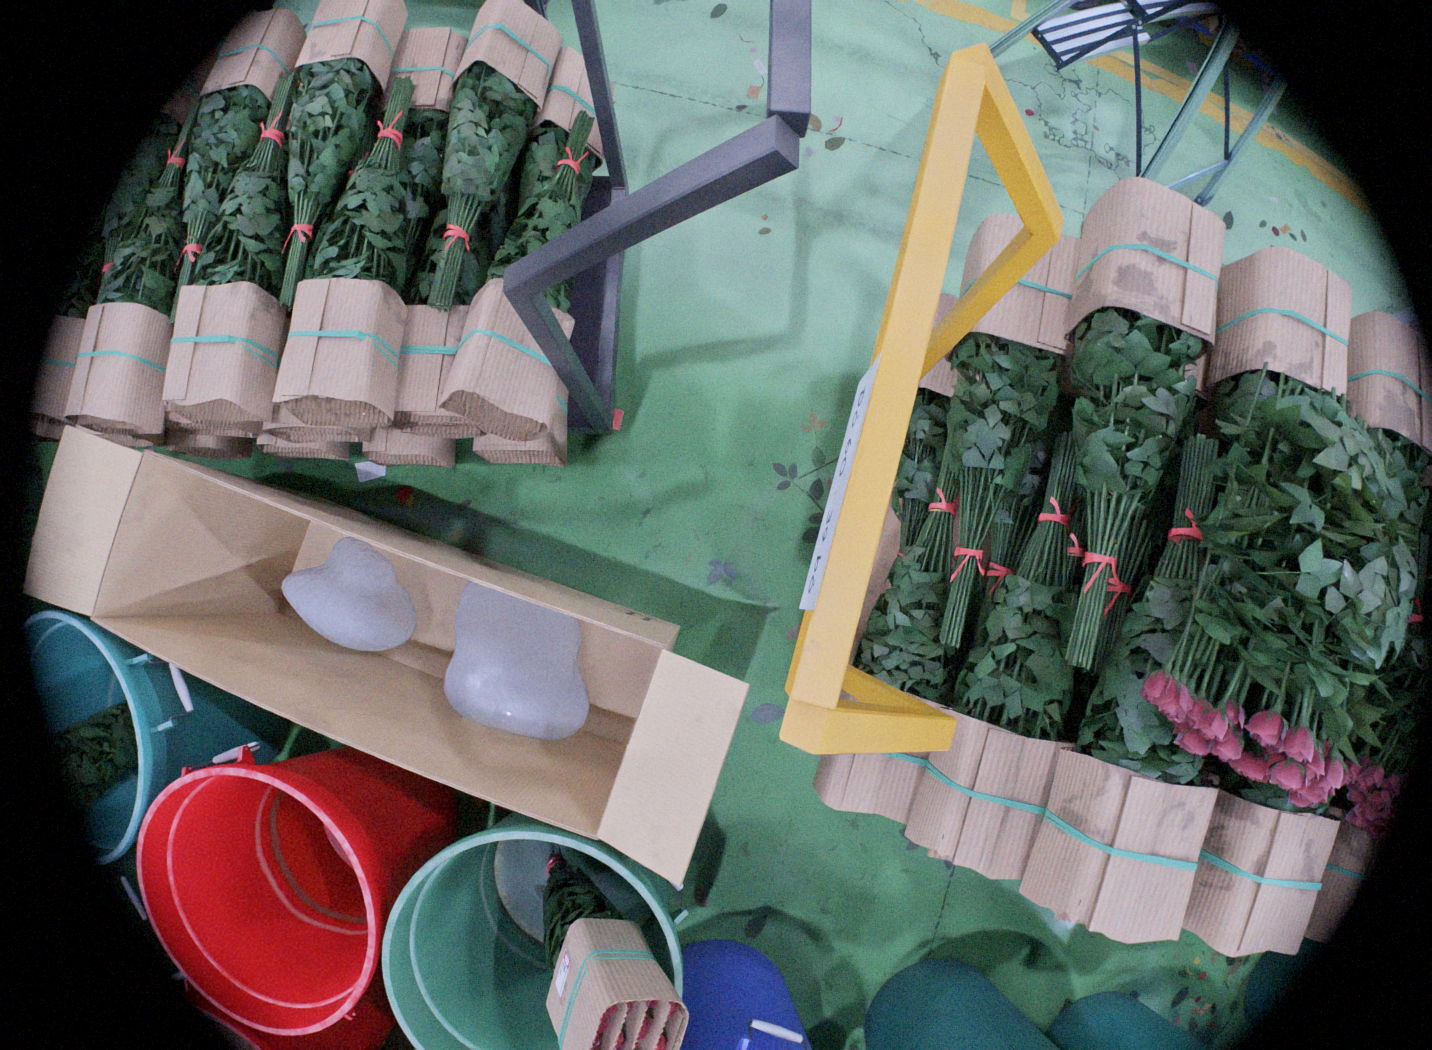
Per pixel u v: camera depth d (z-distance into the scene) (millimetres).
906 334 400
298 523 1299
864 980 1310
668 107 1474
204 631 1005
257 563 1204
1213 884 688
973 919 1333
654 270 1433
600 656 1344
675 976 833
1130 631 720
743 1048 867
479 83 954
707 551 1380
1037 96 1530
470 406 887
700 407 1408
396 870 947
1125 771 652
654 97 1475
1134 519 858
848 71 1508
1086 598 716
